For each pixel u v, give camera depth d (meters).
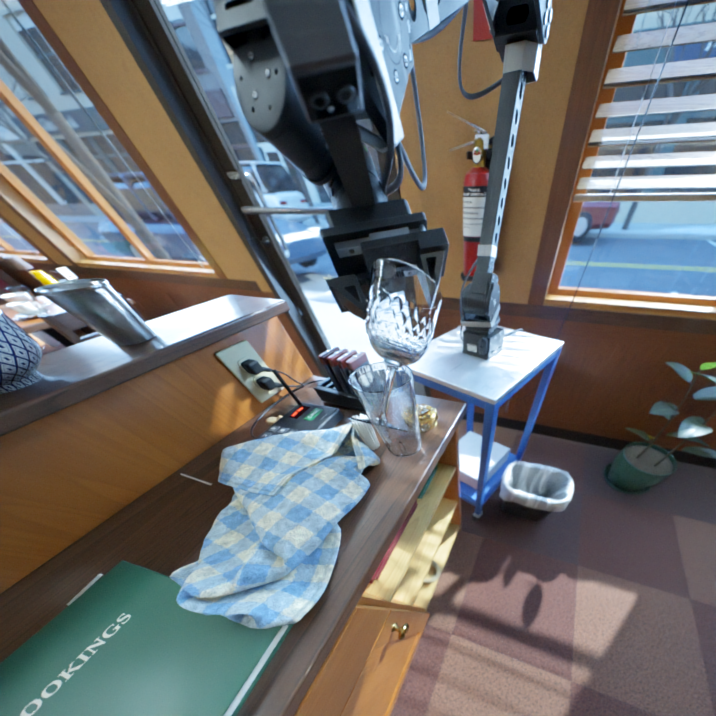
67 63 0.898
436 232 0.228
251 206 1.168
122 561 0.295
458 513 1.037
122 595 0.270
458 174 0.827
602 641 0.953
